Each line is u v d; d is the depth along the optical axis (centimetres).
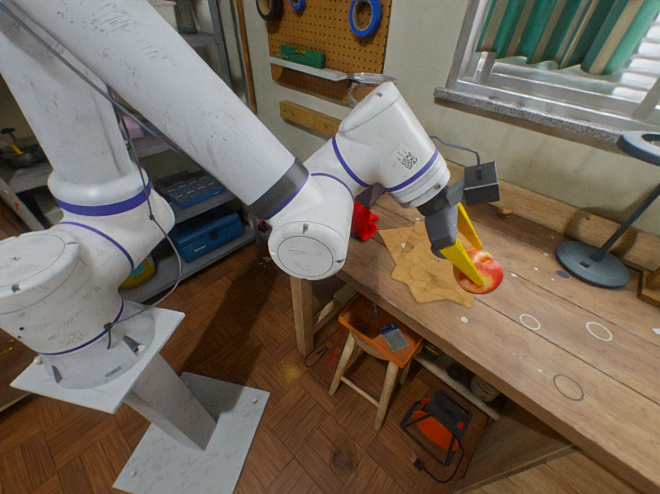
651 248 75.2
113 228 56.5
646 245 75.6
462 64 87.0
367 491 107.4
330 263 35.1
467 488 96.9
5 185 93.1
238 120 29.5
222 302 166.3
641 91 68.5
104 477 106.1
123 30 24.0
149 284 158.0
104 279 53.7
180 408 90.7
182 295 168.3
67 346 51.5
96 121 46.4
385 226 85.3
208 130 28.4
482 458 99.5
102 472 107.1
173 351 143.0
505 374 53.7
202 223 173.2
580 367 55.6
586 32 58.1
